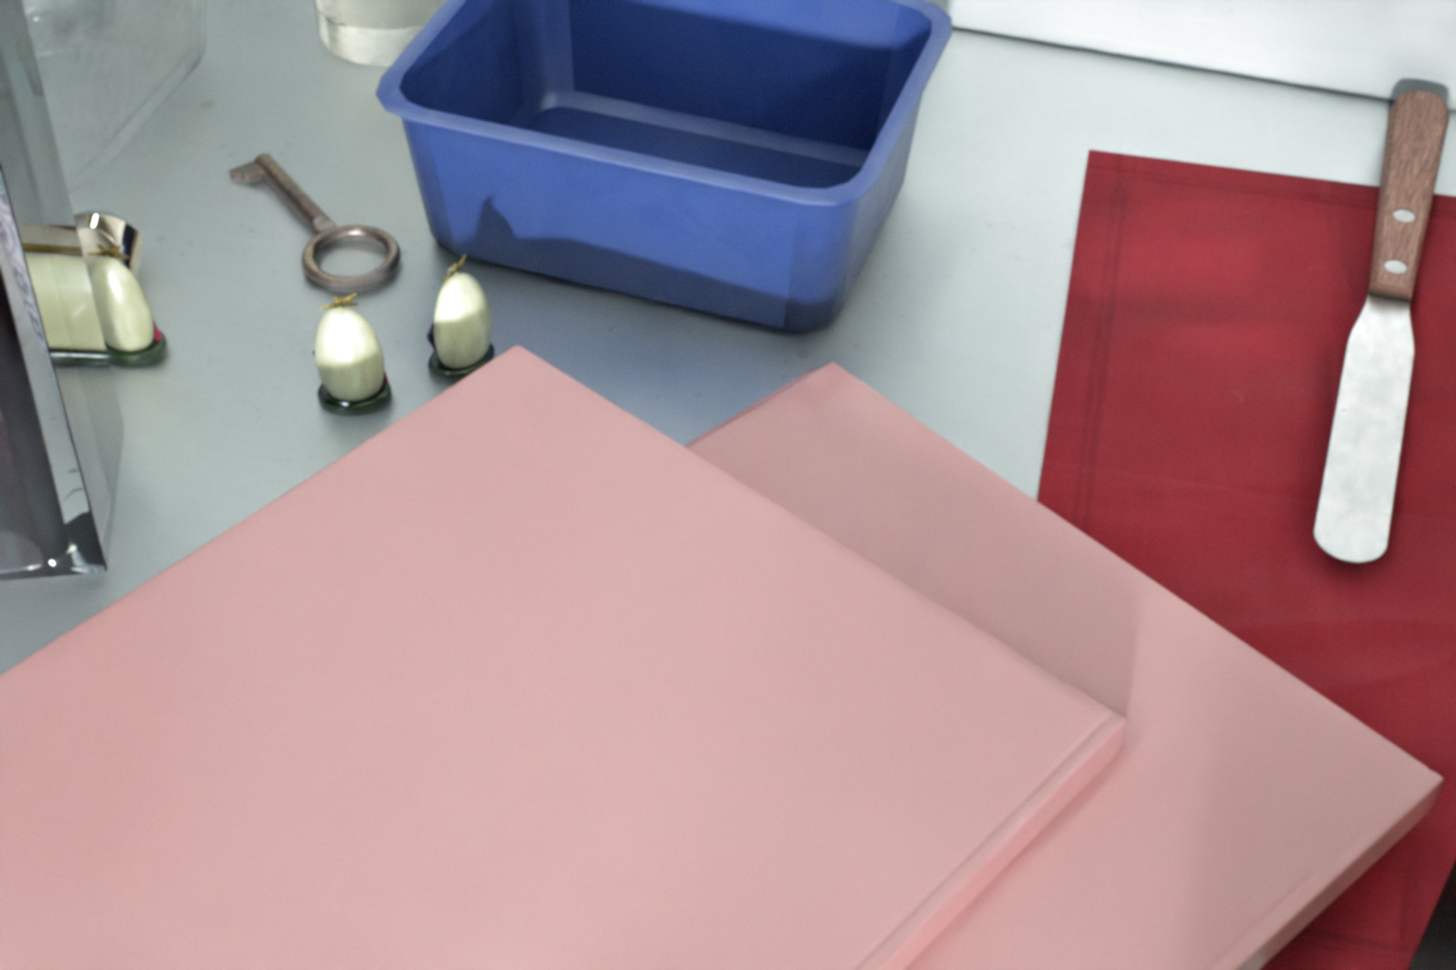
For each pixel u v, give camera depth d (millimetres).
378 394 512
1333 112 620
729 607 427
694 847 383
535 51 602
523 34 596
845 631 423
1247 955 378
